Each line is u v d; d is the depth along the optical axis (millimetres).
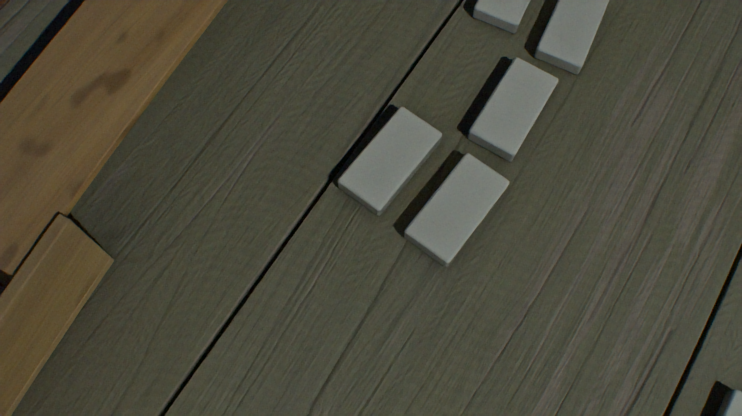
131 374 287
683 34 349
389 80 338
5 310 243
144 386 285
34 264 250
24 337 263
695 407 282
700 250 307
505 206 314
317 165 322
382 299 299
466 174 310
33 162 269
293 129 328
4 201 263
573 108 333
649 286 301
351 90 336
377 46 345
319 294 300
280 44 345
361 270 303
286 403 283
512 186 318
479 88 336
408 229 300
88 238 274
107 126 274
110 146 271
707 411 282
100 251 288
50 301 269
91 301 298
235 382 286
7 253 255
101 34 290
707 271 303
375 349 291
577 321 295
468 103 333
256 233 310
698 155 324
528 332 294
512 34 348
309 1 355
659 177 320
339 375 287
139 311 297
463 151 324
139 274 303
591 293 300
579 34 337
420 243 299
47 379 286
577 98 335
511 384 286
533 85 326
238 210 314
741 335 293
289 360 289
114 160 322
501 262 305
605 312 297
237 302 299
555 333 294
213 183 318
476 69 340
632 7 355
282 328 294
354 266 304
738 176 320
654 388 285
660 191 317
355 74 339
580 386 286
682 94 336
